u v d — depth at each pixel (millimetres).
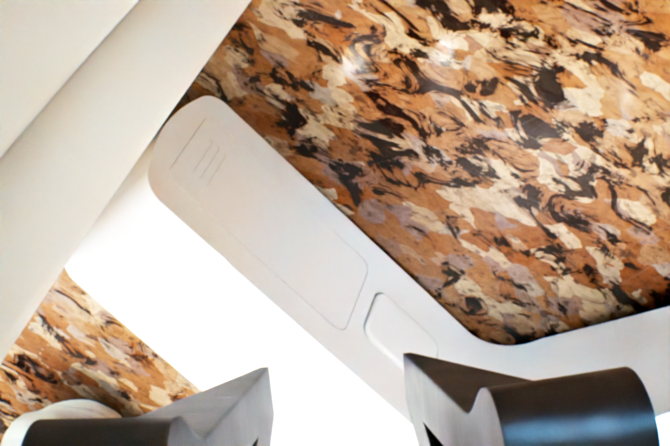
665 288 238
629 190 225
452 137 229
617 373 132
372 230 249
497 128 224
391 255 252
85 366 304
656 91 210
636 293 241
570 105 217
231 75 233
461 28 213
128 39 77
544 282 246
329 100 230
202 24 86
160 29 81
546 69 213
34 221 64
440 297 256
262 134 240
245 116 238
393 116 229
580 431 126
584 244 237
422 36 216
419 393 185
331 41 222
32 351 307
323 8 218
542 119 220
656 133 216
